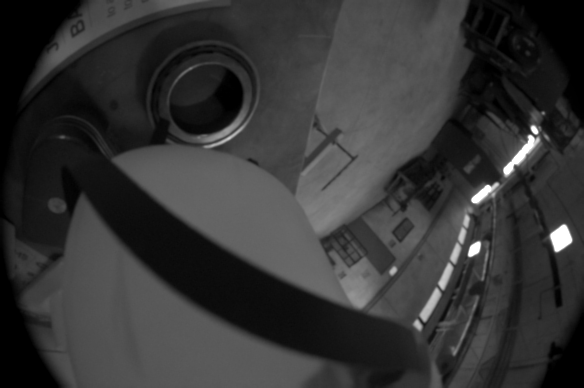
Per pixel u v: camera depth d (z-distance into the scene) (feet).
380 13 2.013
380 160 9.487
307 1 0.227
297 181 0.891
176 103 0.286
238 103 0.351
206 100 0.331
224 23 0.203
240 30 0.234
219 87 0.325
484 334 7.638
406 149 11.402
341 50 2.635
